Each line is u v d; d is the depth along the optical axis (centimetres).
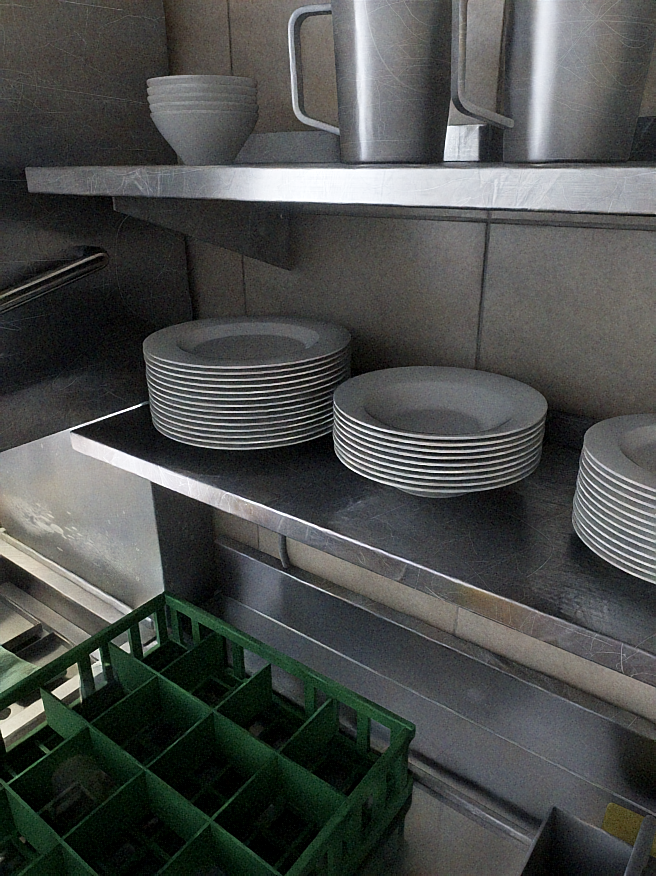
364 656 113.9
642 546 51.5
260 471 74.5
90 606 131.0
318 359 76.1
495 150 74.1
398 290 89.3
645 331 72.1
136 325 104.0
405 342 91.2
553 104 50.0
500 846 84.5
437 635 101.9
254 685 98.8
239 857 74.9
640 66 49.3
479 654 97.9
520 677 93.5
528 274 77.9
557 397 80.5
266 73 91.2
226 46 93.8
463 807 89.4
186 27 97.1
